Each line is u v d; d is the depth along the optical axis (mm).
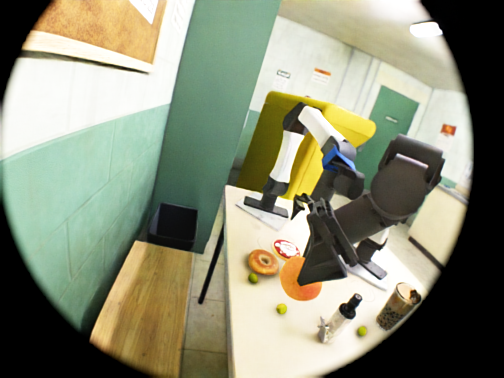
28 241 292
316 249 296
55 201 366
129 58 491
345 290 557
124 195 790
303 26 2866
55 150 338
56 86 301
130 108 642
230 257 575
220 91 1185
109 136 546
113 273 840
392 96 3256
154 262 815
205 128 1242
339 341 394
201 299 1120
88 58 334
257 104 3159
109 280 799
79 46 299
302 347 370
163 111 1079
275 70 3029
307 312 460
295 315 445
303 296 310
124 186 766
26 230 286
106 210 640
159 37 653
